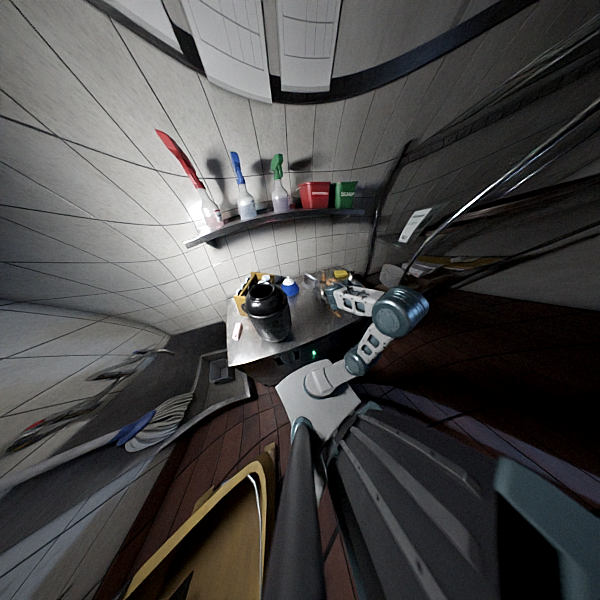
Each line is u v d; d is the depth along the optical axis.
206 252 0.691
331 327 0.662
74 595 0.676
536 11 0.675
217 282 0.841
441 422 0.887
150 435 0.703
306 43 0.448
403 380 1.020
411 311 0.180
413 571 0.151
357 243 1.048
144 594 0.623
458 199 1.144
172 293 0.736
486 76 0.708
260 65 0.429
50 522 0.617
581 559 0.140
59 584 0.650
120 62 0.395
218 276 0.818
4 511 0.567
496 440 0.879
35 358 0.595
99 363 0.661
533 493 0.150
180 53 0.399
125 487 0.724
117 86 0.402
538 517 0.144
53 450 0.603
